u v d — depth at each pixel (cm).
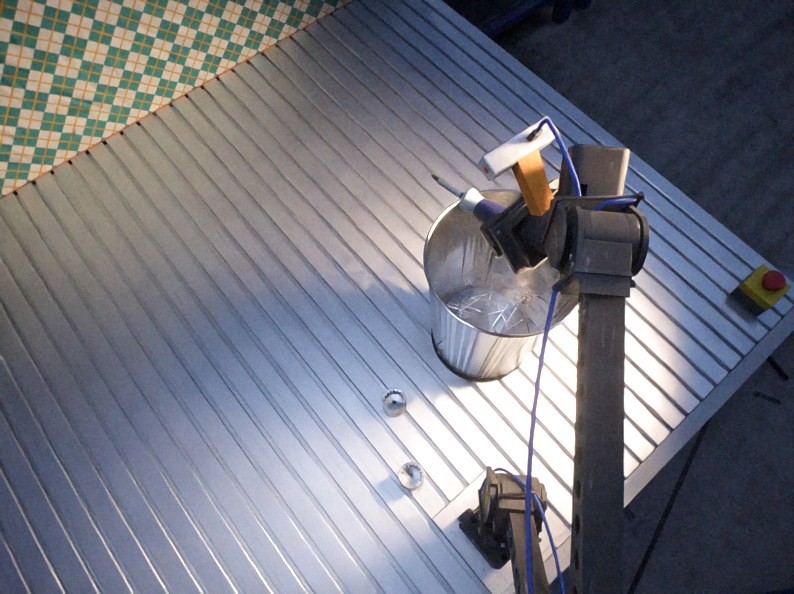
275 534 91.3
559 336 105.8
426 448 97.1
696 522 165.0
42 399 100.4
